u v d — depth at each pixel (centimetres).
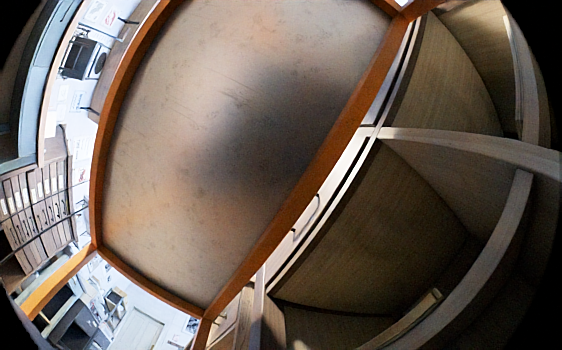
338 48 24.7
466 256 33.5
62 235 61.6
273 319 32.1
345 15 22.4
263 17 23.1
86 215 133.5
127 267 37.4
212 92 27.0
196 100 27.3
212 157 30.0
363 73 25.8
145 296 316.6
